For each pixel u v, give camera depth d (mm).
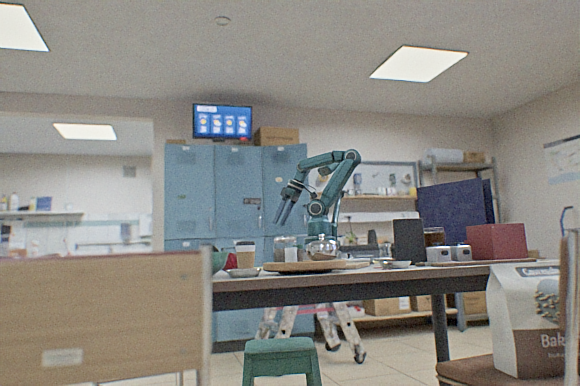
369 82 3987
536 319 1038
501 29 3111
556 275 1099
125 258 660
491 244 1346
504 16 2935
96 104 4008
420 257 1506
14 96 3824
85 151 5998
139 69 3503
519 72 3905
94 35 2947
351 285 1243
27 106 3840
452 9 2821
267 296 1171
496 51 3461
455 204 1685
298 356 1626
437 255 1330
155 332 674
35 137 5235
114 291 654
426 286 1310
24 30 2820
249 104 4428
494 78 4020
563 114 4295
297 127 4540
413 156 4881
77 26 2825
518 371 1023
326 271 1222
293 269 1156
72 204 5864
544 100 4512
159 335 676
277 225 3779
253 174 3845
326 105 4561
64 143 5553
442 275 1233
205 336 699
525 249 1372
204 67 3520
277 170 3856
